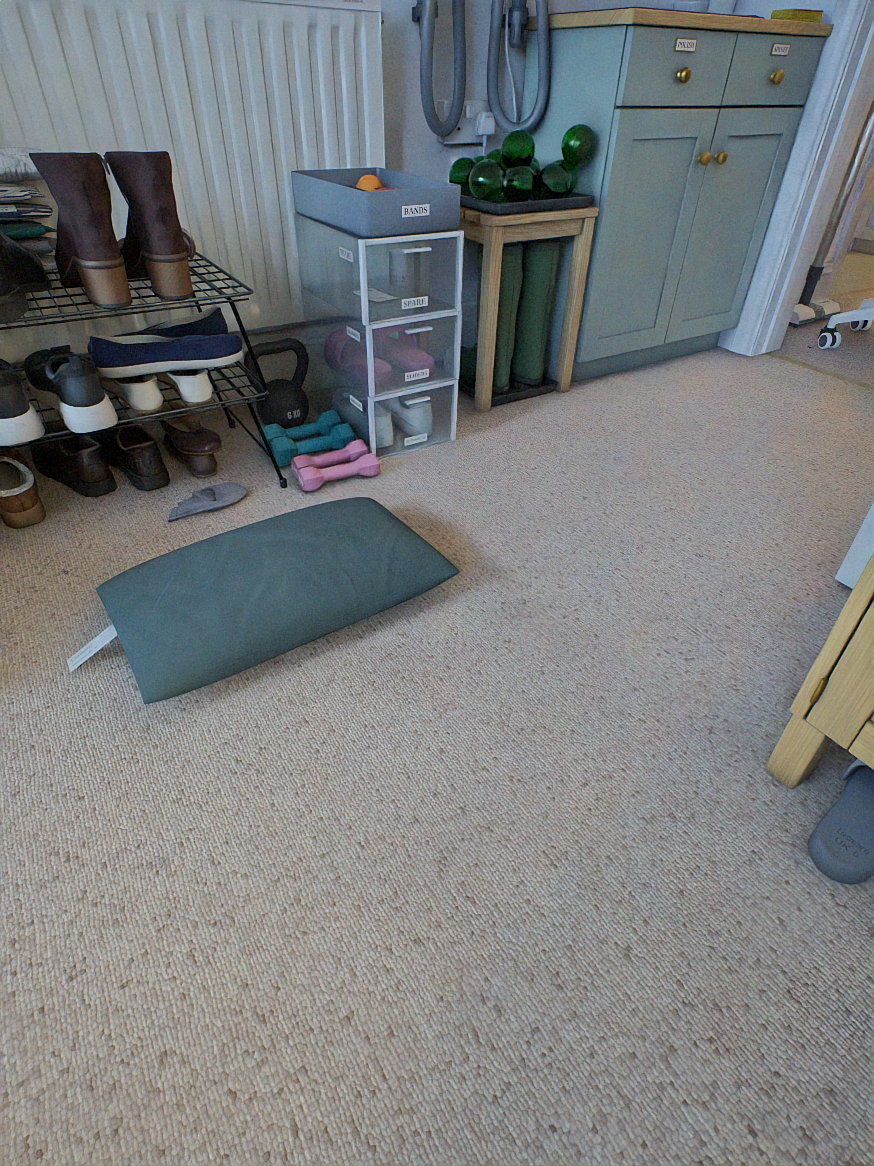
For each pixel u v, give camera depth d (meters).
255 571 0.943
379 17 1.326
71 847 0.720
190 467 1.361
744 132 1.655
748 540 1.235
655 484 1.401
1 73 1.084
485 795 0.782
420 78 1.433
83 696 0.893
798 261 1.930
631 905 0.682
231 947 0.641
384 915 0.668
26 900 0.674
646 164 1.551
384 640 0.994
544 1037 0.587
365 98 1.392
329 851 0.721
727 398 1.795
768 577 1.143
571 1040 0.586
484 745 0.840
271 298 1.508
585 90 1.489
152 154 0.931
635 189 1.572
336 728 0.857
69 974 0.620
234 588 0.916
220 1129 0.533
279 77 1.288
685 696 0.916
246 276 1.454
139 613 0.906
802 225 1.871
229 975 0.621
